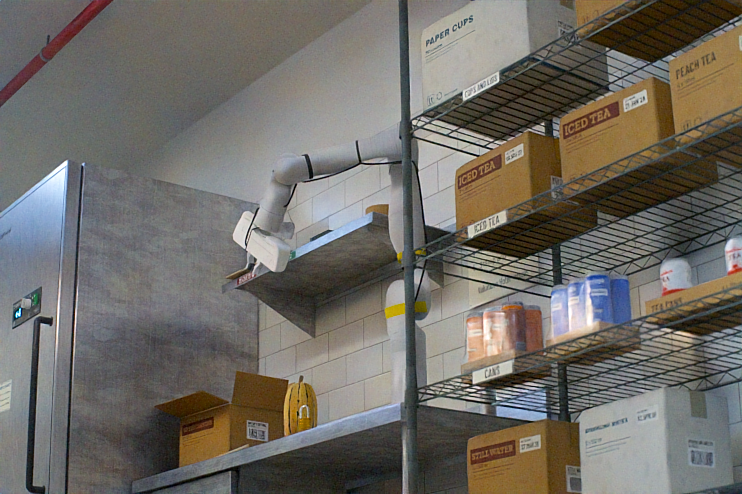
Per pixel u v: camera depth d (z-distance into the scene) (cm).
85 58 513.3
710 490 248.9
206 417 438.8
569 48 328.6
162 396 467.5
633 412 280.2
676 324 278.0
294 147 501.6
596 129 301.9
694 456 273.7
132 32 494.7
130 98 547.9
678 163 289.4
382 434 364.9
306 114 498.8
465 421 347.2
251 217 381.0
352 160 367.5
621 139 295.3
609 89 335.0
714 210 332.0
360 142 367.9
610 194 304.3
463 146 419.4
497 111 345.2
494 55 329.4
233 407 430.1
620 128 296.1
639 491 274.7
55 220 467.8
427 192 430.4
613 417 285.0
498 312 321.1
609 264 359.0
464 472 391.9
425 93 348.4
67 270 457.7
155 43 503.4
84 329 456.0
